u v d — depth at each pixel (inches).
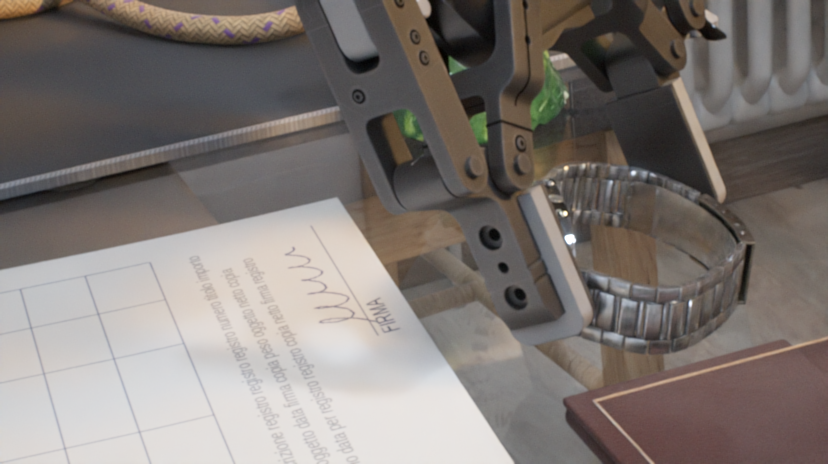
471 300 69.83
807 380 19.52
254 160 53.66
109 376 21.30
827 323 82.51
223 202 52.68
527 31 19.88
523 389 79.85
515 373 81.00
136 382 21.14
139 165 25.99
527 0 20.00
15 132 27.00
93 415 20.61
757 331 82.40
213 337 21.84
